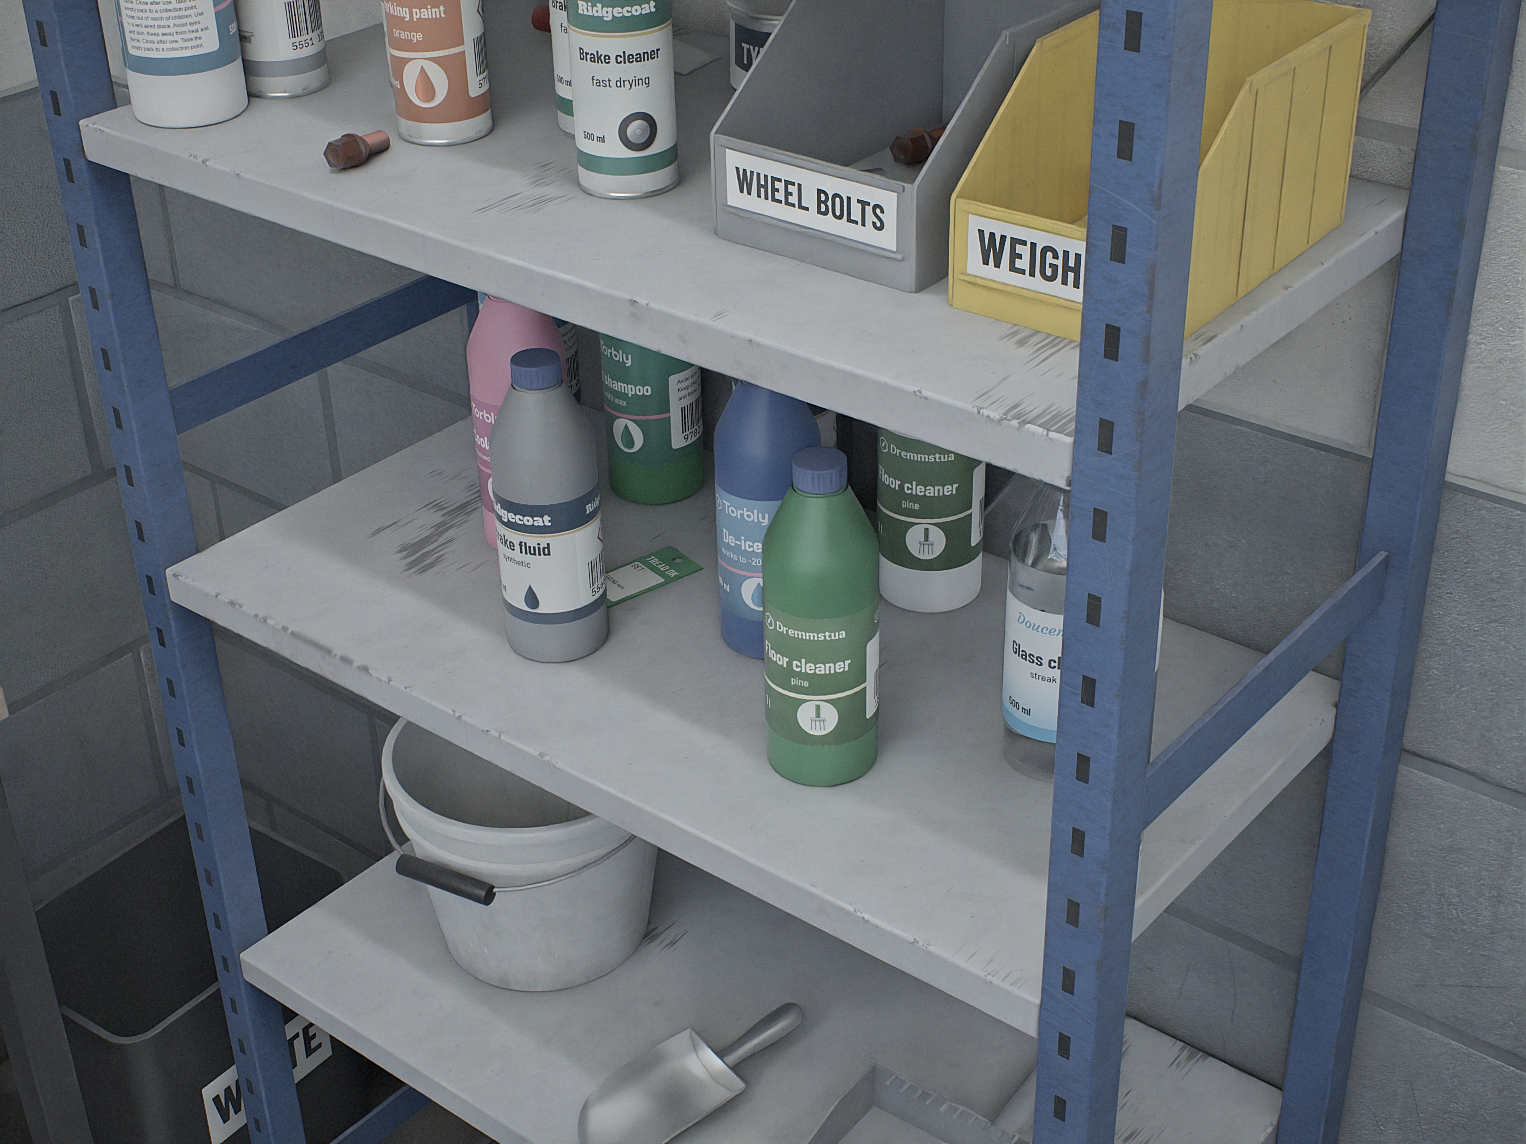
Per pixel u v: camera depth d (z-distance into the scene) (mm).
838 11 1323
